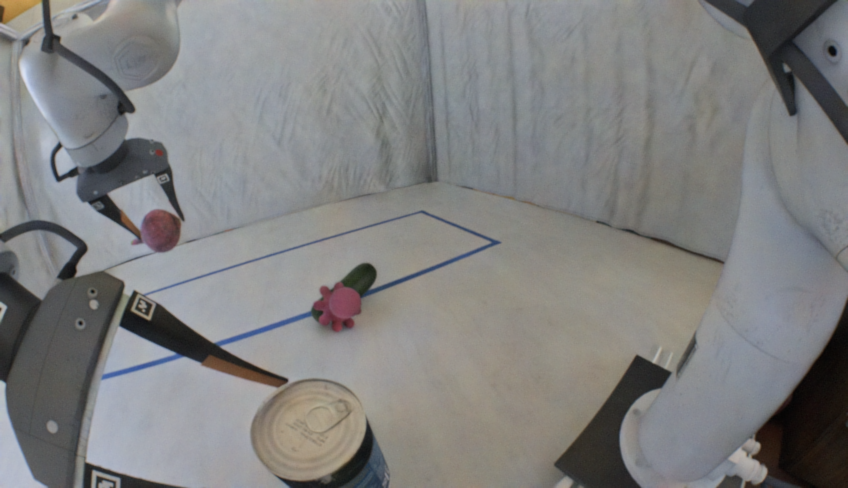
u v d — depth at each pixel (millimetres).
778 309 65
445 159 1302
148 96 604
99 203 192
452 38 1016
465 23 933
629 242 607
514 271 540
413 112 1240
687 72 419
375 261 623
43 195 398
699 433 98
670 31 408
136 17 89
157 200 718
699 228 494
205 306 460
